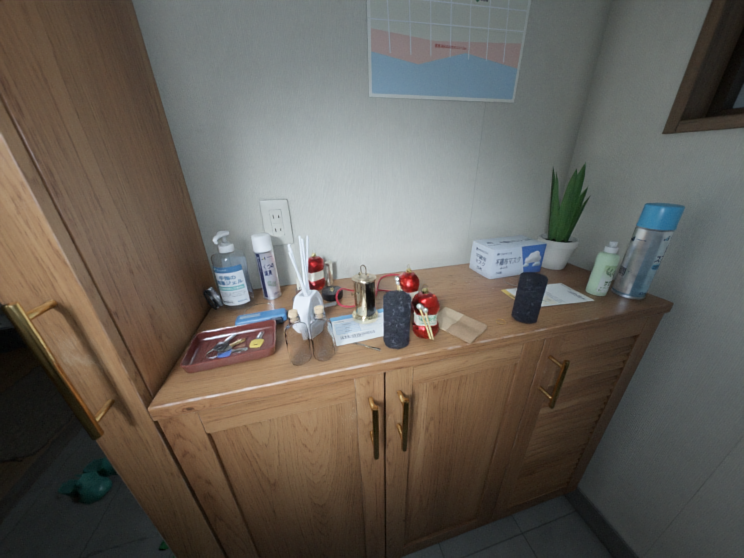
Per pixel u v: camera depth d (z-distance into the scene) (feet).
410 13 1.921
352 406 1.642
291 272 2.455
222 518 1.695
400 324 1.500
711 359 1.931
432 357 1.582
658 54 2.018
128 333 1.194
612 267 2.042
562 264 2.642
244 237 2.230
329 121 2.060
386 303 1.470
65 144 0.989
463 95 2.236
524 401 2.076
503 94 2.319
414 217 2.559
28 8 0.908
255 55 1.796
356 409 1.640
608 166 2.438
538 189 2.802
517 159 2.603
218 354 1.527
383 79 2.041
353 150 2.186
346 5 1.817
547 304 2.031
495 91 2.292
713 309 1.892
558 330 1.795
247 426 1.488
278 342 1.667
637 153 2.216
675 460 2.206
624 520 2.667
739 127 1.666
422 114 2.215
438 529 2.624
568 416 2.381
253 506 1.767
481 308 2.007
